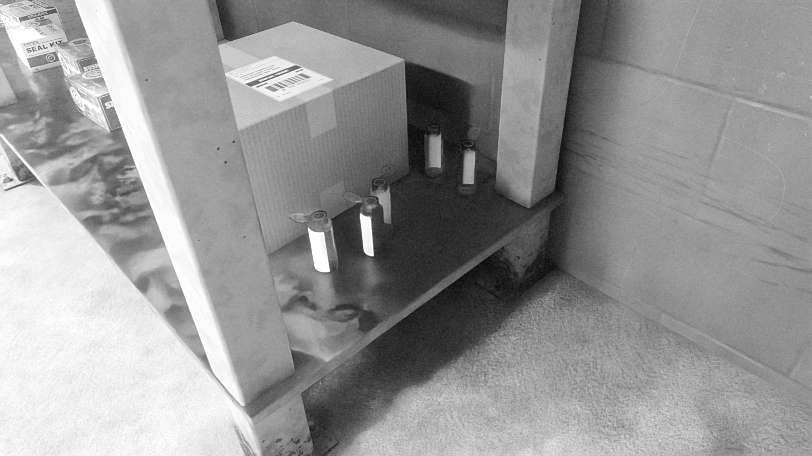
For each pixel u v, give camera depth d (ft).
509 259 3.547
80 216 3.303
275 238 2.959
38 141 4.027
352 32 4.275
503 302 3.577
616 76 2.900
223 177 1.744
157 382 3.178
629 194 3.157
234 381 2.170
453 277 2.847
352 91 2.930
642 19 2.677
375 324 2.579
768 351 2.972
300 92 2.816
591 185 3.316
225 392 2.352
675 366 3.155
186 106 1.567
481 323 3.446
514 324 3.432
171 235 1.855
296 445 2.618
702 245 2.974
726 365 3.150
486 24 3.344
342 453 2.808
